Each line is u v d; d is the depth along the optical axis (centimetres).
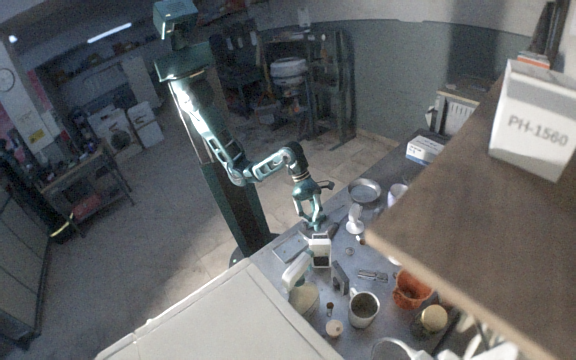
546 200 15.6
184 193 277.4
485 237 15.2
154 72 641.0
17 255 164.1
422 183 21.6
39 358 121.9
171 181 306.2
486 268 13.3
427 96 201.8
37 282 177.7
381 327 55.9
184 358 35.7
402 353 48.9
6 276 133.9
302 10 257.3
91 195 246.7
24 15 128.1
